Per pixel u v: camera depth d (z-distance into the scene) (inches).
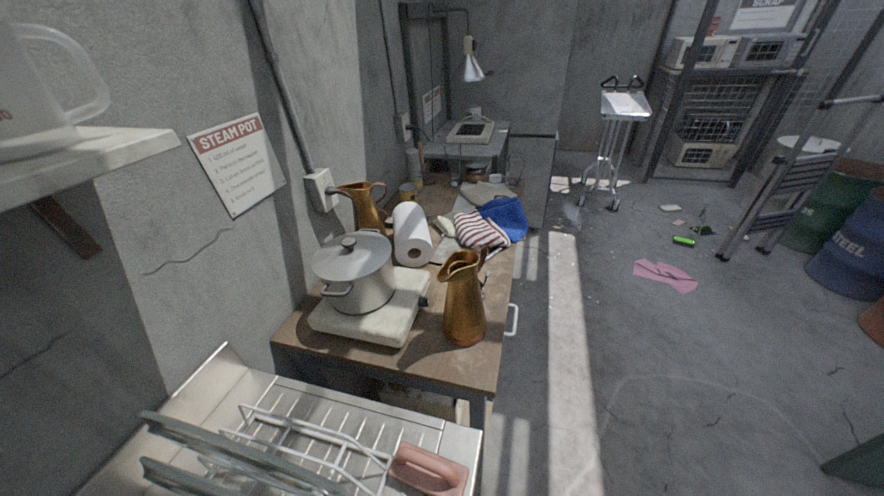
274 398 27.02
